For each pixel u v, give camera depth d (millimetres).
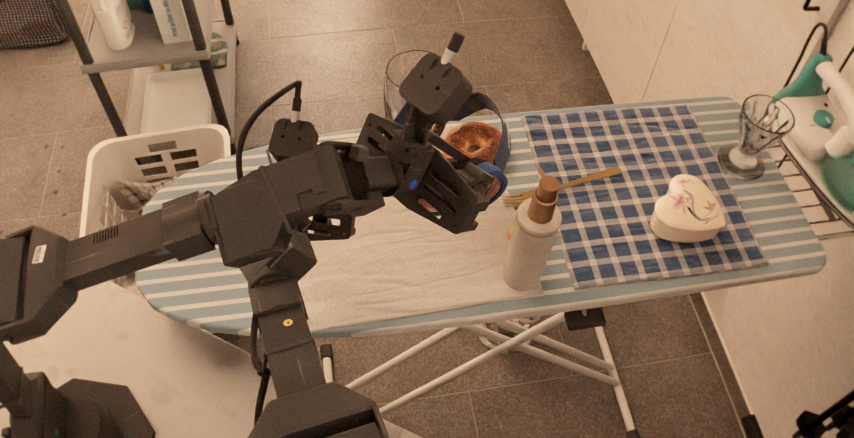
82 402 848
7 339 538
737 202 1037
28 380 738
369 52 2499
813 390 1391
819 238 1014
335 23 2596
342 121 2290
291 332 573
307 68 2443
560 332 1847
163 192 1033
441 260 969
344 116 2304
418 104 564
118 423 906
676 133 1122
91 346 982
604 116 1138
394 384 1751
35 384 752
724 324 1752
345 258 968
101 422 839
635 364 1792
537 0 2709
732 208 1030
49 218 2037
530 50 2524
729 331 1729
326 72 2431
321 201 533
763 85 1426
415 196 627
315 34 2557
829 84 1033
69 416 836
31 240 571
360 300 928
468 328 1305
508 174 1065
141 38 1854
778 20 1337
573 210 1023
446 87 556
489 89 2394
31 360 965
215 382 956
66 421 831
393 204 1026
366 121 658
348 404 506
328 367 1747
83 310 1017
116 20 1745
